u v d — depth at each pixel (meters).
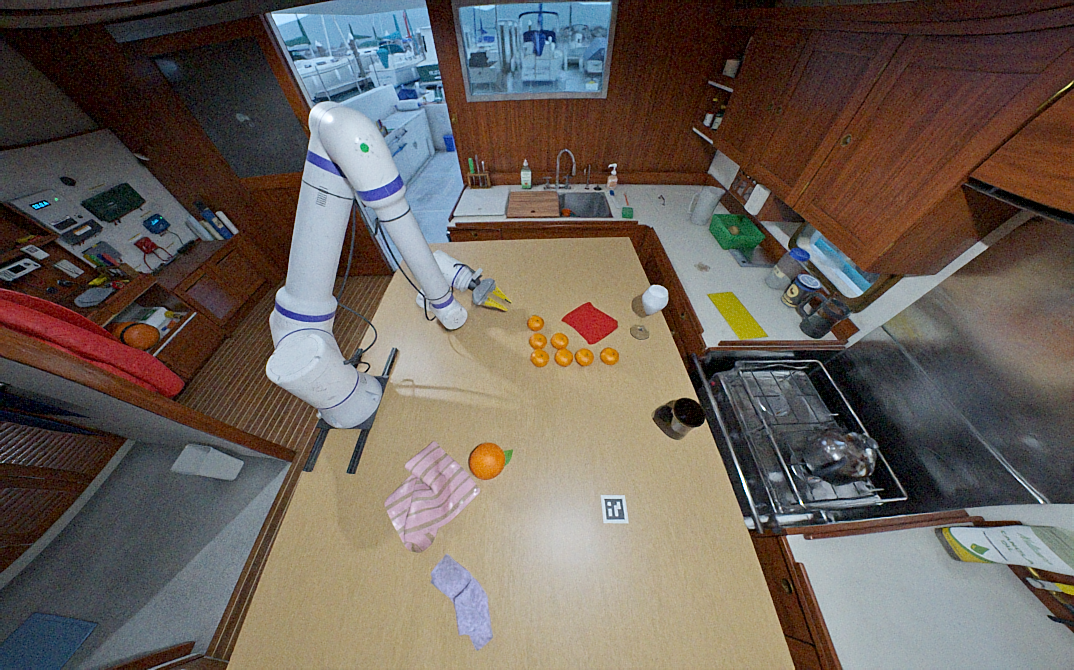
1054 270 0.503
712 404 0.914
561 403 0.885
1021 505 0.535
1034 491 0.520
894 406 0.818
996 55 0.444
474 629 0.534
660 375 0.940
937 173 0.544
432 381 0.950
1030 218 0.532
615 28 1.367
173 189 2.067
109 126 1.662
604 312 1.141
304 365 0.636
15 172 1.323
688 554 0.616
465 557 0.629
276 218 2.275
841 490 0.789
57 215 1.438
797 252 1.111
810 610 0.532
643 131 1.765
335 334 2.297
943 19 0.502
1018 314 0.551
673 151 1.853
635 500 0.699
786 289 1.232
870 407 0.895
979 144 0.473
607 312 1.140
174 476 1.531
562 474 0.748
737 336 1.060
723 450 1.011
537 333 1.017
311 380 0.648
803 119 0.903
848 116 0.740
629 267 1.331
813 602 0.529
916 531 0.608
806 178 0.905
